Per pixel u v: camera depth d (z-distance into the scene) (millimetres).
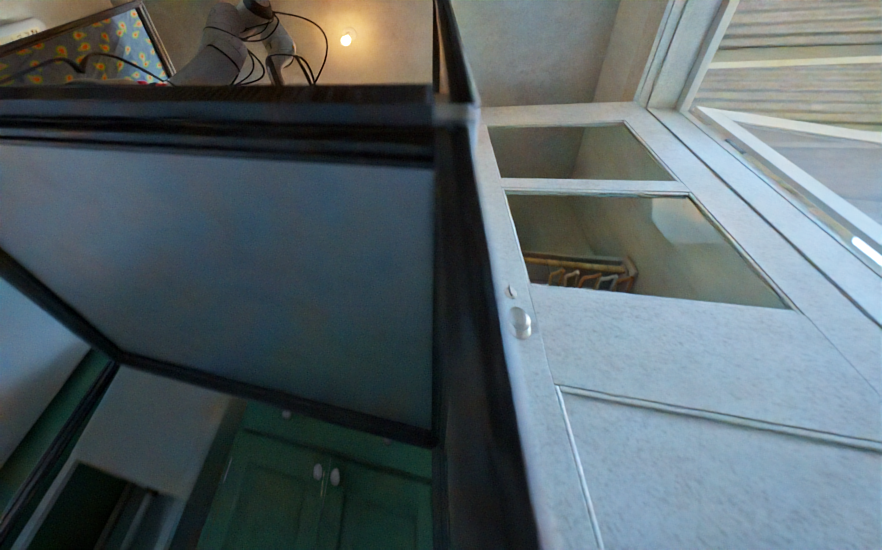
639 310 815
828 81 1788
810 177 1071
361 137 353
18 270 939
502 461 141
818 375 663
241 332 859
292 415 1133
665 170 1168
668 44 1356
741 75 1885
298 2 2001
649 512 569
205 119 408
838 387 644
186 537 1288
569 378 731
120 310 983
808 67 1768
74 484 1232
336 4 1955
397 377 796
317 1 1971
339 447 1047
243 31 1122
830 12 1632
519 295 897
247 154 395
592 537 552
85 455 1148
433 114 331
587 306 844
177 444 1132
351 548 877
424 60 2032
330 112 358
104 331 1162
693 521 554
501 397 158
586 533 557
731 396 661
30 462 1134
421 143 332
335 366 847
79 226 710
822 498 549
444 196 269
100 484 1325
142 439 1159
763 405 643
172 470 1080
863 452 581
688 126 1380
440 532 811
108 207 632
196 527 1306
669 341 753
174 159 498
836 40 1677
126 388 1297
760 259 861
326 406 1041
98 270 835
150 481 1067
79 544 1241
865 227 903
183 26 2285
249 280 675
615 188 1131
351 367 826
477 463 140
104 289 907
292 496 974
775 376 673
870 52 1587
